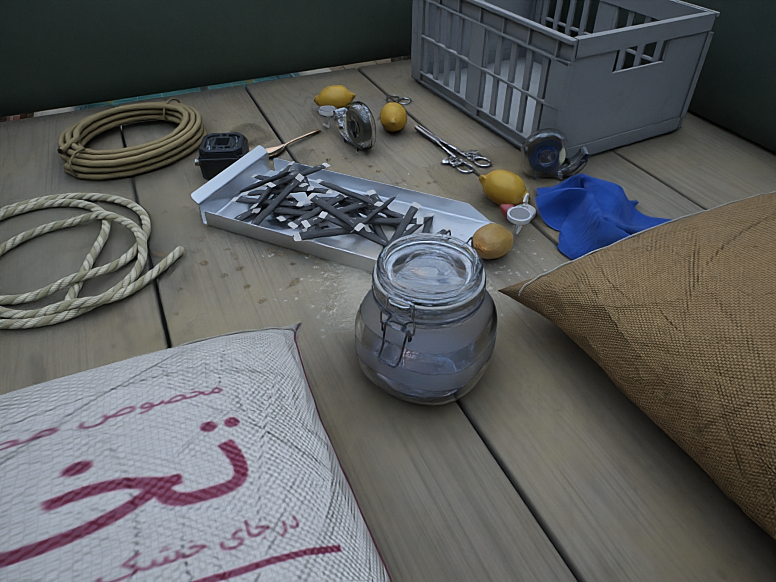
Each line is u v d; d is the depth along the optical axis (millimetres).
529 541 469
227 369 444
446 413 566
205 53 1148
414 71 1205
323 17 1201
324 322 663
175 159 943
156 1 1062
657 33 874
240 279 722
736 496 451
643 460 526
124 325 659
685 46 924
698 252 542
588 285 554
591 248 733
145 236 772
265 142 1008
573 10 1162
